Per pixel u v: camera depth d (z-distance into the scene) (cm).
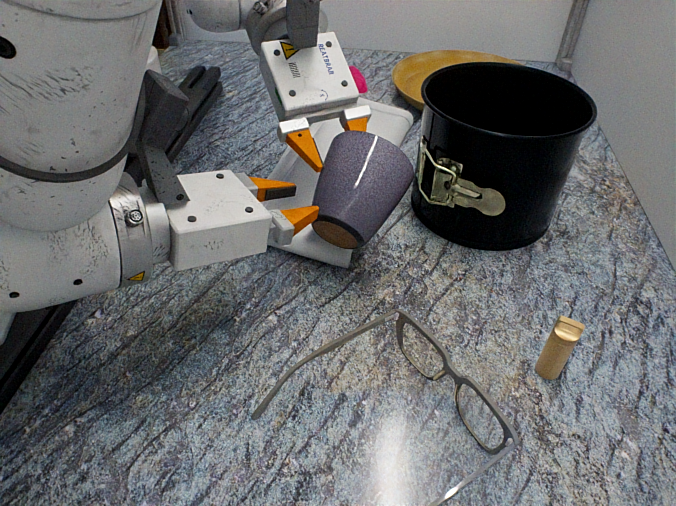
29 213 22.4
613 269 51.0
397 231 55.1
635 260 52.1
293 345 43.6
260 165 64.5
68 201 22.6
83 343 43.4
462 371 41.8
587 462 36.0
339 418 38.5
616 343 44.0
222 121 73.1
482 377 41.4
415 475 35.3
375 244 53.4
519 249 53.1
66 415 38.3
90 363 41.9
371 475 35.3
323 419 38.4
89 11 15.8
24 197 21.5
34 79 17.2
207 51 93.0
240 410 38.9
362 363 42.3
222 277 49.6
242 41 96.5
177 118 29.6
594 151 68.2
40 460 35.6
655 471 35.5
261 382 40.8
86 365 41.7
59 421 37.9
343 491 34.4
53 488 34.2
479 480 35.1
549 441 37.2
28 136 19.2
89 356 42.4
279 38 45.0
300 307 46.8
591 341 44.2
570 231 55.4
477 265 51.2
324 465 35.8
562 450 36.7
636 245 53.8
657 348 43.7
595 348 43.6
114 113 20.6
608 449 36.8
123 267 31.2
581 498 34.1
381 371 41.7
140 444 36.7
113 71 18.6
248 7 45.5
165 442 36.9
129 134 23.4
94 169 21.4
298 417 38.5
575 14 83.6
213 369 41.6
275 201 52.3
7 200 21.5
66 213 23.2
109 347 43.1
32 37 16.0
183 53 92.3
